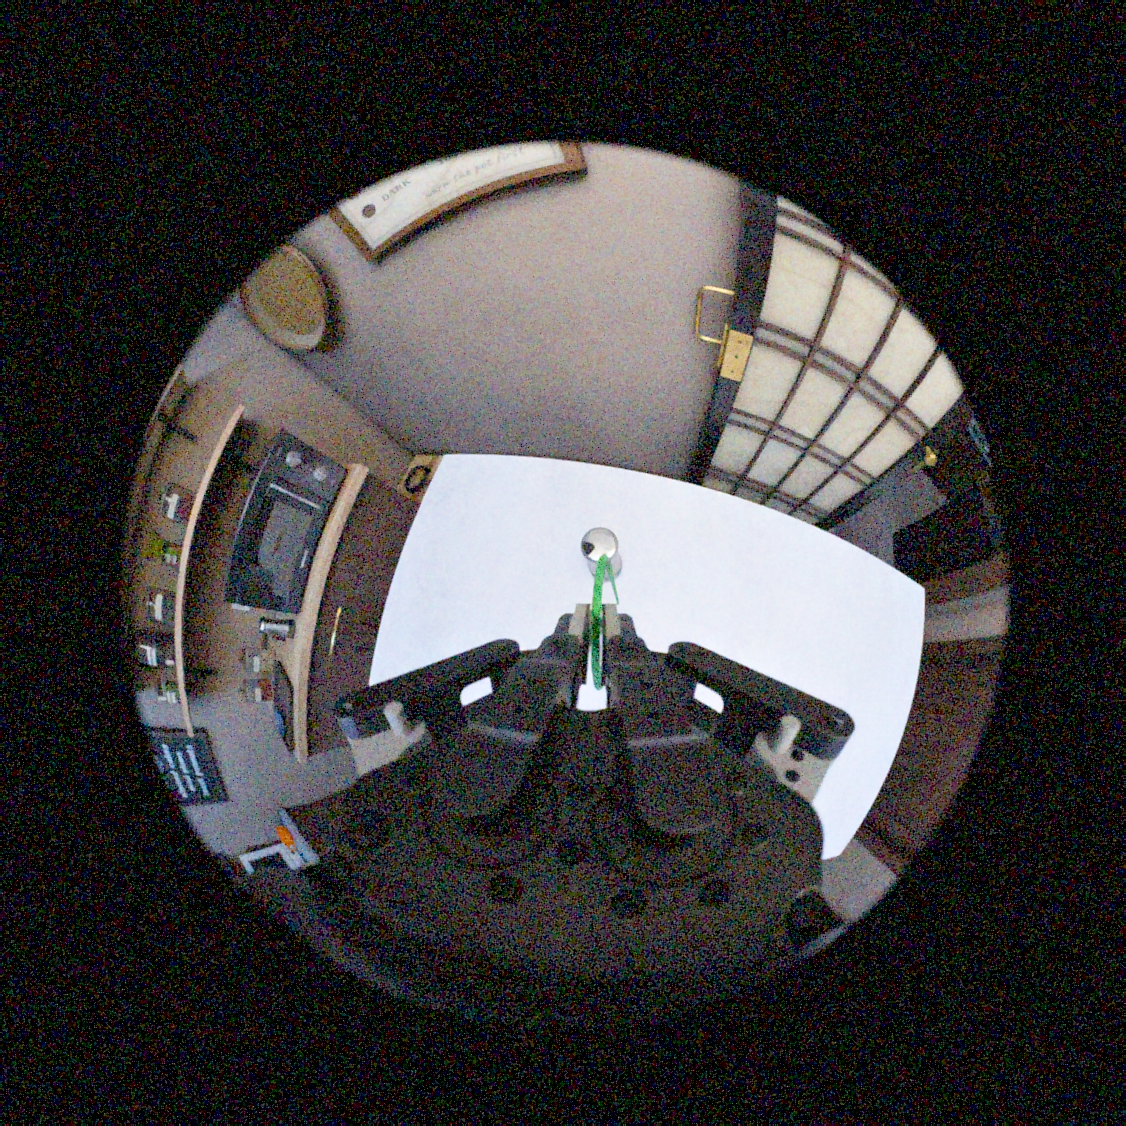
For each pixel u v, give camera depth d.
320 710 0.596
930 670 0.349
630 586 0.463
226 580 0.275
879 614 0.309
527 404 0.619
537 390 0.555
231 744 0.337
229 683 0.402
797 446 0.331
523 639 0.489
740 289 0.129
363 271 0.149
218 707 0.321
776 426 0.320
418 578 0.575
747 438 0.395
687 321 0.256
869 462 0.235
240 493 0.392
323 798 0.815
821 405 0.223
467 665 0.069
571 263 0.200
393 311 0.294
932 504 0.618
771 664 0.375
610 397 0.514
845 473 0.298
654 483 0.487
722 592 0.422
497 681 0.077
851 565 0.351
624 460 0.753
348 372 0.498
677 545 0.456
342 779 0.998
